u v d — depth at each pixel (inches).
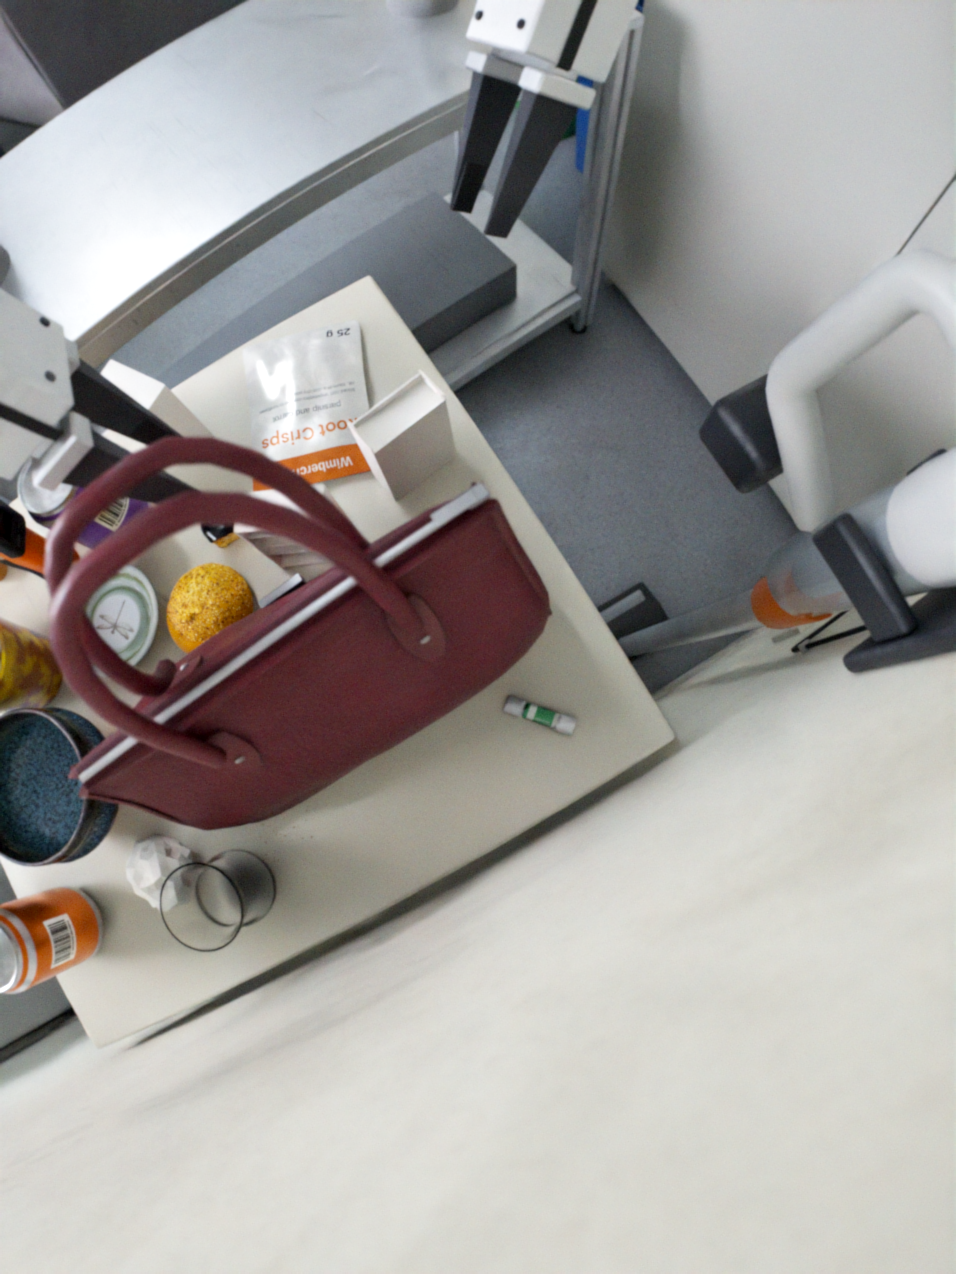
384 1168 5.26
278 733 13.67
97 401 12.54
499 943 11.07
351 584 11.54
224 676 11.42
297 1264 4.14
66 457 10.49
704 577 49.24
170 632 19.43
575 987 7.46
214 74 24.73
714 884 8.12
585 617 19.76
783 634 30.81
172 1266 4.66
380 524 20.48
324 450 20.41
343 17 24.99
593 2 9.67
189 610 18.86
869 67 19.50
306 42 24.76
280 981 18.45
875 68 19.31
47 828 18.65
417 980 11.41
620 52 25.92
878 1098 3.08
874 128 21.41
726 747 16.00
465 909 15.35
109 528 18.48
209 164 23.62
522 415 51.85
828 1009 4.23
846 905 5.52
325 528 9.02
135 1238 5.47
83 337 22.71
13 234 23.79
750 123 27.28
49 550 8.37
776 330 36.39
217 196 23.25
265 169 23.36
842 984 4.42
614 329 52.78
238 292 55.17
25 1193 8.12
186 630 18.90
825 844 7.11
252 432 20.83
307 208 24.81
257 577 20.41
